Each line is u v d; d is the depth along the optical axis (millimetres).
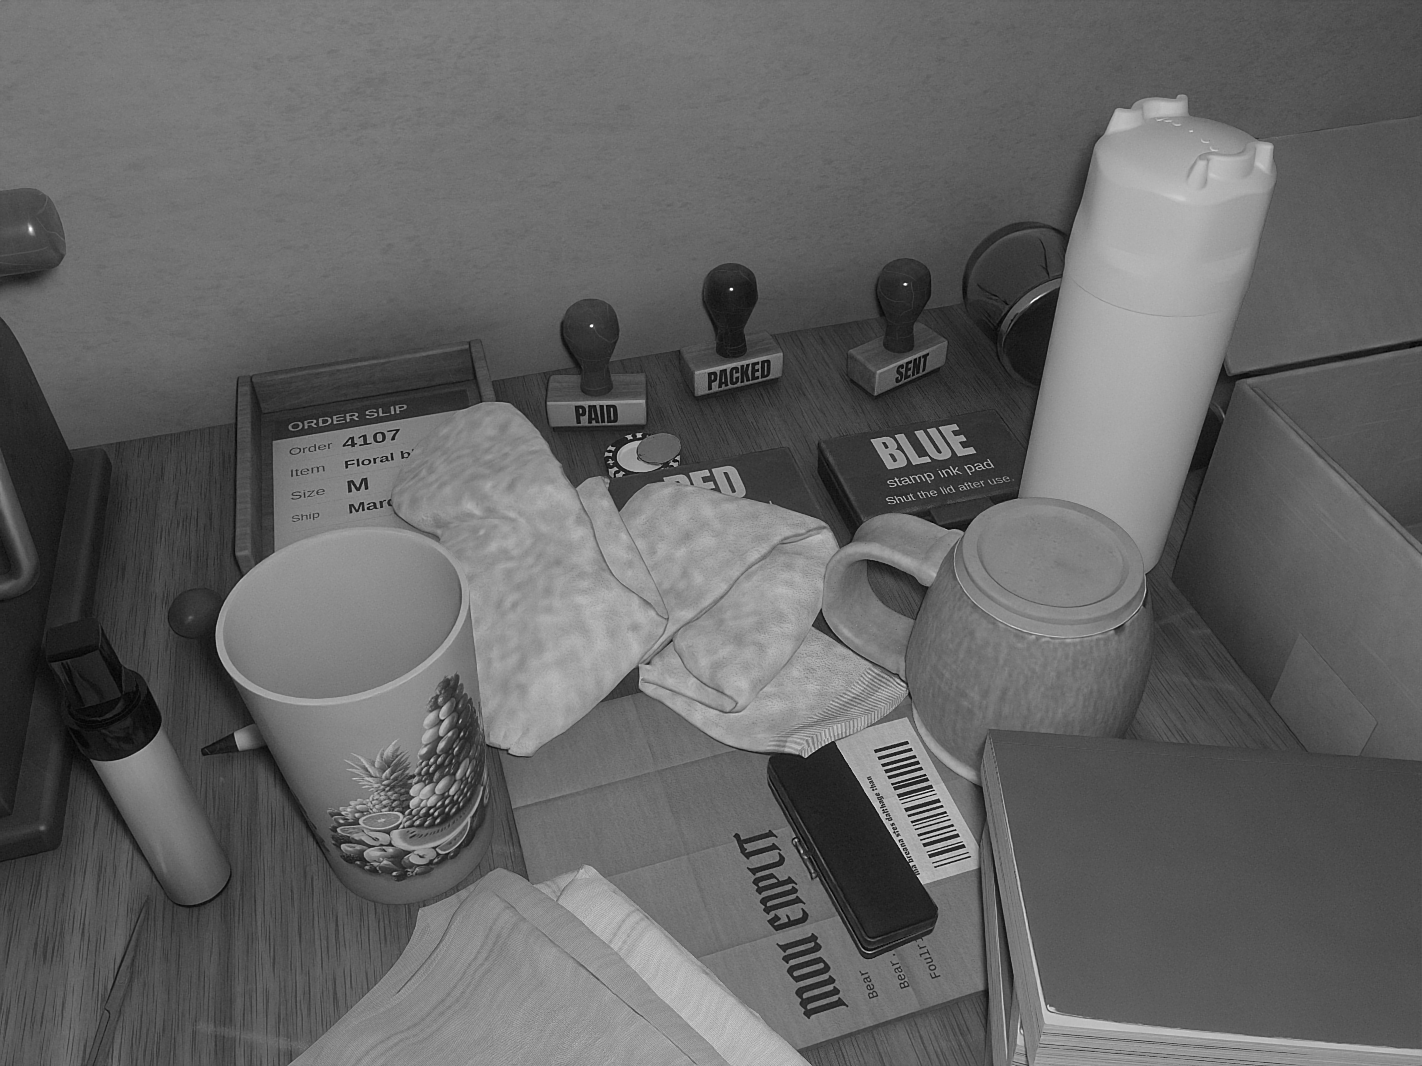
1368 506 451
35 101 574
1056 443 516
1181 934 322
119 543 613
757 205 711
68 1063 419
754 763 505
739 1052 397
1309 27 734
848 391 702
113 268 634
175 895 456
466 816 449
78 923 459
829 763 482
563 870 469
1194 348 466
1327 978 312
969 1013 429
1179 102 457
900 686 525
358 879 453
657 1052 383
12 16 549
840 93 680
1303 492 482
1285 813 363
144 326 659
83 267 630
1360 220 540
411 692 385
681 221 705
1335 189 543
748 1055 396
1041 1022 301
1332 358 722
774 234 727
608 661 512
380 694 376
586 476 648
